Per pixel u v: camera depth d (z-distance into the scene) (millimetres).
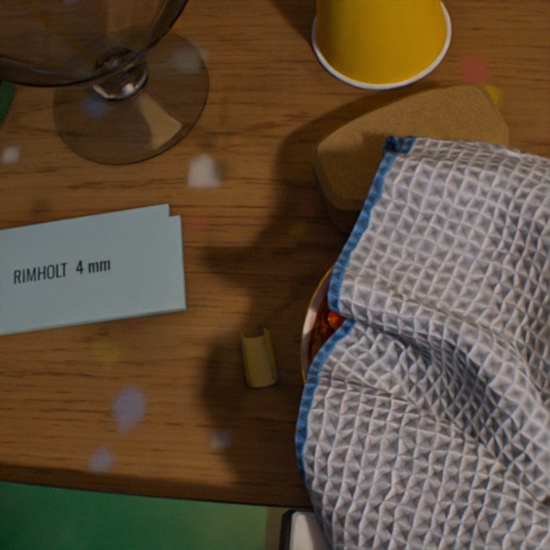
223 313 545
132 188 581
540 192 455
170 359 540
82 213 580
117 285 556
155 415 529
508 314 453
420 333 420
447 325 414
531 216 451
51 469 526
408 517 402
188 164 582
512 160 472
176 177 580
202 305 548
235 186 572
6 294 564
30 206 587
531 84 570
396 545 400
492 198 459
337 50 571
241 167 576
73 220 575
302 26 607
